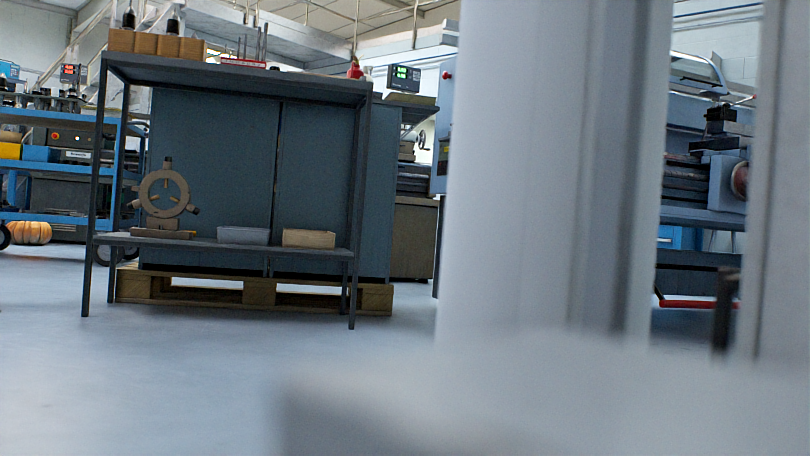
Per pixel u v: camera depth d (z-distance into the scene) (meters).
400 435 0.102
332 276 2.925
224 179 2.606
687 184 2.963
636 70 0.494
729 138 2.979
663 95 0.778
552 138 0.725
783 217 0.523
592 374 0.145
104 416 1.183
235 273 2.729
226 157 2.606
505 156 0.750
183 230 2.519
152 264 2.752
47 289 2.698
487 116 0.771
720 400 0.129
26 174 5.576
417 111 2.849
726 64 5.544
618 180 0.492
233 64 2.258
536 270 0.727
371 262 2.743
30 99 3.786
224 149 2.604
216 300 2.801
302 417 0.120
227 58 2.254
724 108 2.995
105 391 1.338
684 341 2.677
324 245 2.339
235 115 2.610
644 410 0.117
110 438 1.076
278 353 1.849
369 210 2.736
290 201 2.665
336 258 2.325
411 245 4.371
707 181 2.945
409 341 2.203
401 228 4.348
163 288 2.843
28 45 13.345
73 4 13.329
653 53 0.751
